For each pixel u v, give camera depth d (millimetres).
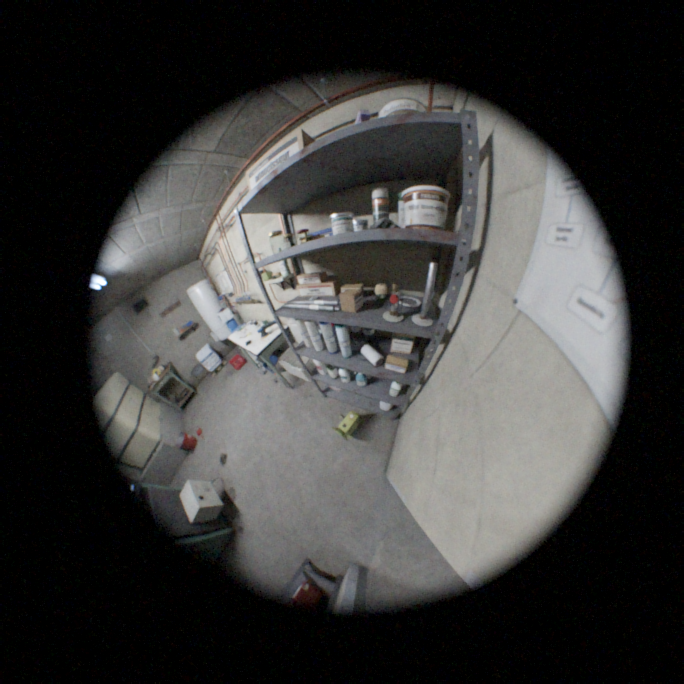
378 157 156
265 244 691
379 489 669
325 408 1327
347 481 743
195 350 1486
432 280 318
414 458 388
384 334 903
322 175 228
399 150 119
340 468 837
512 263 108
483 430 135
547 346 58
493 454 91
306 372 1064
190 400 1207
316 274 631
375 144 106
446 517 82
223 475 558
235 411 1222
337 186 320
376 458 891
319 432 1114
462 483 111
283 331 733
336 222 295
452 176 191
